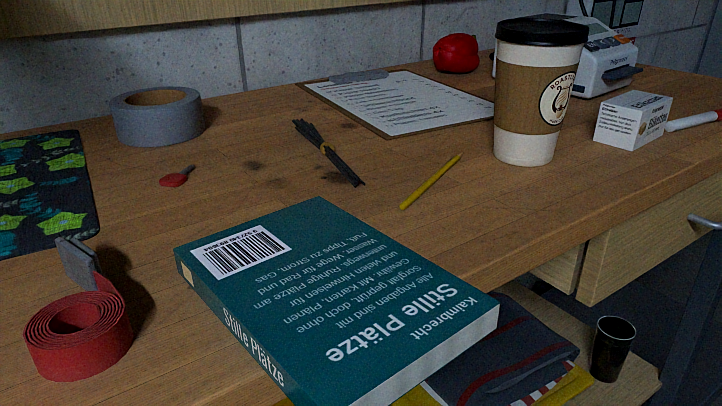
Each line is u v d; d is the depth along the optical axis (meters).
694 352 1.029
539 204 0.484
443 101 0.779
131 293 0.369
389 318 0.308
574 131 0.664
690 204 0.639
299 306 0.319
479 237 0.432
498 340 1.069
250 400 0.303
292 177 0.545
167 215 0.473
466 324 0.303
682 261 1.879
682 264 1.862
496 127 0.570
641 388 1.079
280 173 0.555
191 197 0.505
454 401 0.958
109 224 0.459
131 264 0.402
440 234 0.437
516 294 1.368
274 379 0.291
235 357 0.311
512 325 1.107
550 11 1.251
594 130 0.667
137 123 0.614
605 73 0.777
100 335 0.294
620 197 0.495
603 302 1.549
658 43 1.611
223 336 0.327
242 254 0.373
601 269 0.557
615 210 0.492
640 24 1.508
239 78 0.856
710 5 1.713
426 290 0.332
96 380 0.296
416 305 0.319
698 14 1.689
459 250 0.415
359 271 0.352
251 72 0.864
